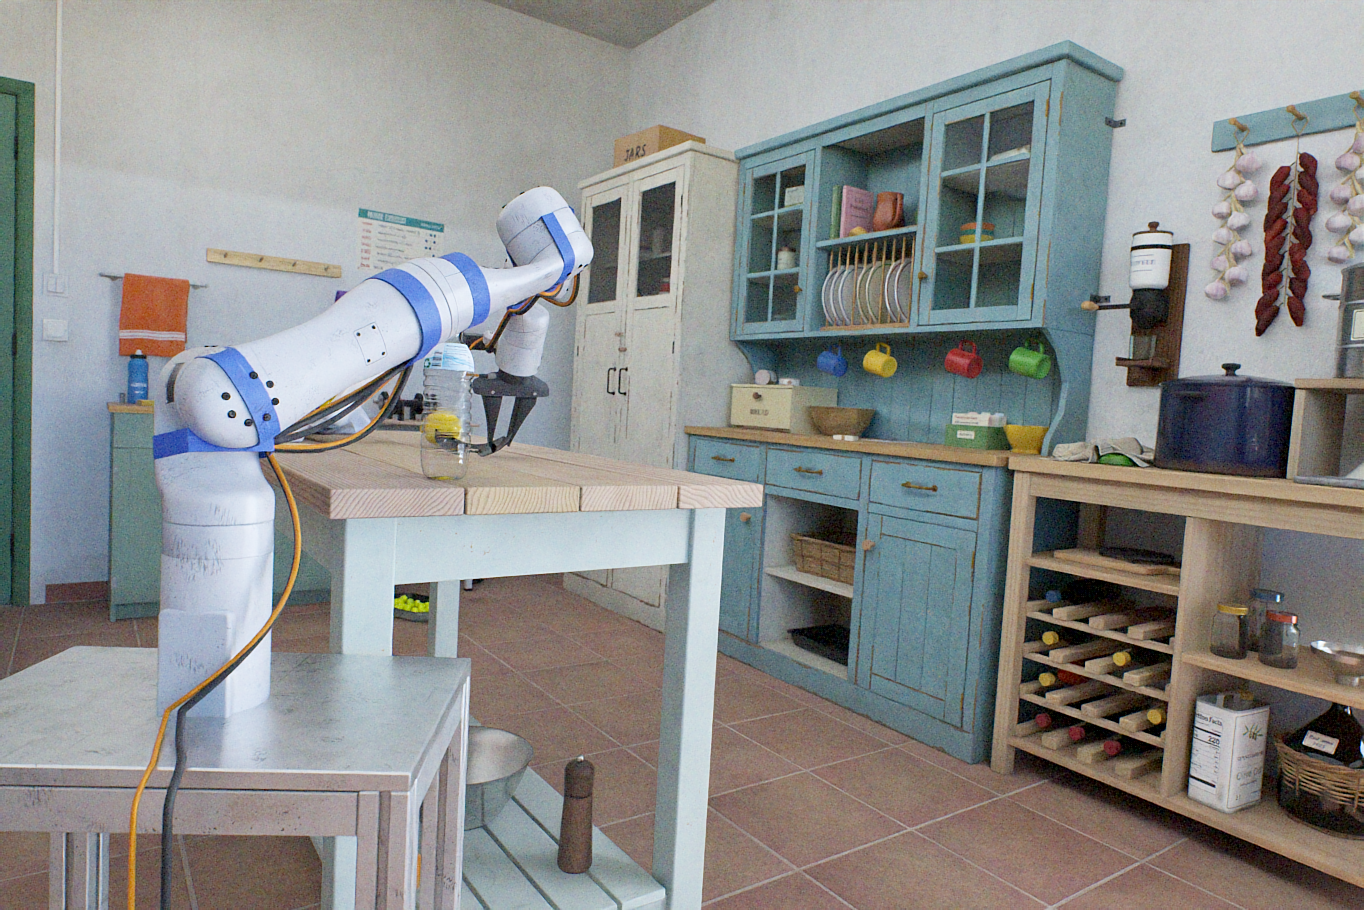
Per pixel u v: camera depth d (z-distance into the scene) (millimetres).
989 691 2442
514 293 971
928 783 2285
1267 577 2224
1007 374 2830
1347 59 2097
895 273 2979
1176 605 2408
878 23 3340
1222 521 2064
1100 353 2596
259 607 789
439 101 4264
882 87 3319
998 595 2428
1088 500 2182
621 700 2778
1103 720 2183
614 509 1140
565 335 4768
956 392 2994
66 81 3416
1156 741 2071
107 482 3607
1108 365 2576
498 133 4451
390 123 4139
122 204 3556
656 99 4631
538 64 4544
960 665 2450
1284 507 1827
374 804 674
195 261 3722
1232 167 2268
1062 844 1995
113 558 3285
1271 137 2211
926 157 2788
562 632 3535
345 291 4009
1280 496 1811
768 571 3183
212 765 668
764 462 3163
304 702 810
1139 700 2311
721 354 3641
